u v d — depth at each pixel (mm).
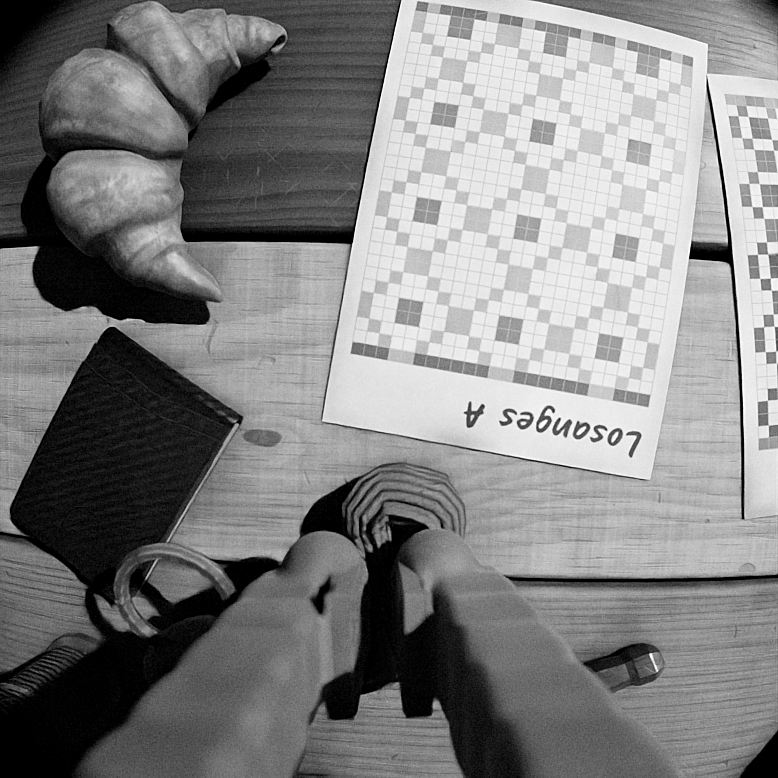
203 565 141
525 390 199
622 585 205
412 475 179
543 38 195
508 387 199
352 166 200
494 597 128
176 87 168
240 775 62
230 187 201
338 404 201
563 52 195
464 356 199
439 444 201
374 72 198
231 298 202
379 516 170
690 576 200
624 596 201
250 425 203
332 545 152
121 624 207
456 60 196
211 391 204
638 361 197
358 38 198
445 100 197
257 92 200
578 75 195
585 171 196
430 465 202
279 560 205
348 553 153
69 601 208
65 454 193
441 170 197
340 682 124
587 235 196
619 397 197
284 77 199
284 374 202
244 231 204
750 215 194
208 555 206
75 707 172
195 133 201
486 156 197
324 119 199
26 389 206
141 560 140
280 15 199
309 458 203
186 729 69
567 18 194
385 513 169
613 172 195
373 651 183
